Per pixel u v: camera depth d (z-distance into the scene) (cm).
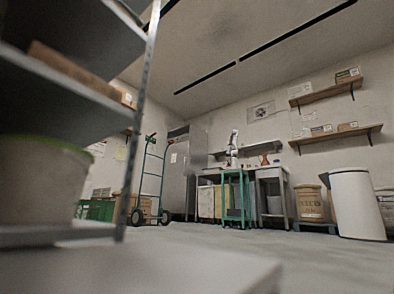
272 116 342.3
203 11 227.9
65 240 45.8
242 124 377.6
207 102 415.4
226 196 286.9
